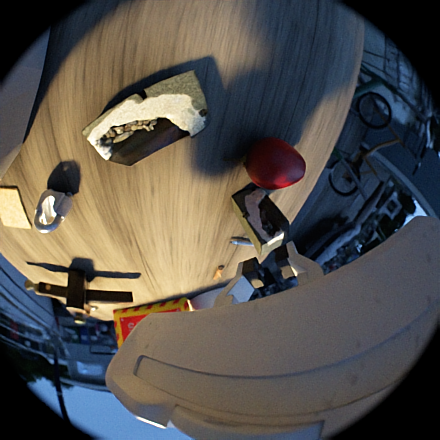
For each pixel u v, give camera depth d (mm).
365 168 2115
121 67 60
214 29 55
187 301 453
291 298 52
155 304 415
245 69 88
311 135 159
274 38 64
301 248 3709
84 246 163
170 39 56
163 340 69
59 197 90
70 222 131
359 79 688
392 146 975
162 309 406
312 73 93
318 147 177
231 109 114
